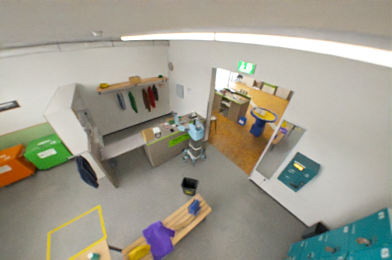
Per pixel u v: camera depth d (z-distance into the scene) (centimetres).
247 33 60.8
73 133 204.3
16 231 173.3
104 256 125.0
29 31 69.6
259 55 190.8
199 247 195.8
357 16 21.5
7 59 189.3
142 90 400.9
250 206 256.2
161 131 308.6
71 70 271.5
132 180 290.1
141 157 349.7
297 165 178.8
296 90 168.1
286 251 190.3
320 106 151.4
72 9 32.9
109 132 415.0
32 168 260.4
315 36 41.3
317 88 147.5
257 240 205.4
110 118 394.9
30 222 189.7
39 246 165.4
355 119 126.5
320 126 158.5
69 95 224.7
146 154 350.4
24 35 89.8
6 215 188.6
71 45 235.2
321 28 39.0
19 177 238.9
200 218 197.9
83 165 206.6
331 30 37.2
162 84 430.2
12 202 209.6
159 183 290.1
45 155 260.6
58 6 28.4
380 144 114.0
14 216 190.9
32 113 255.1
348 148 139.7
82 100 300.5
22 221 187.8
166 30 115.6
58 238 180.2
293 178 190.5
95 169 266.5
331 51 39.8
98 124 377.8
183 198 265.2
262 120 389.7
